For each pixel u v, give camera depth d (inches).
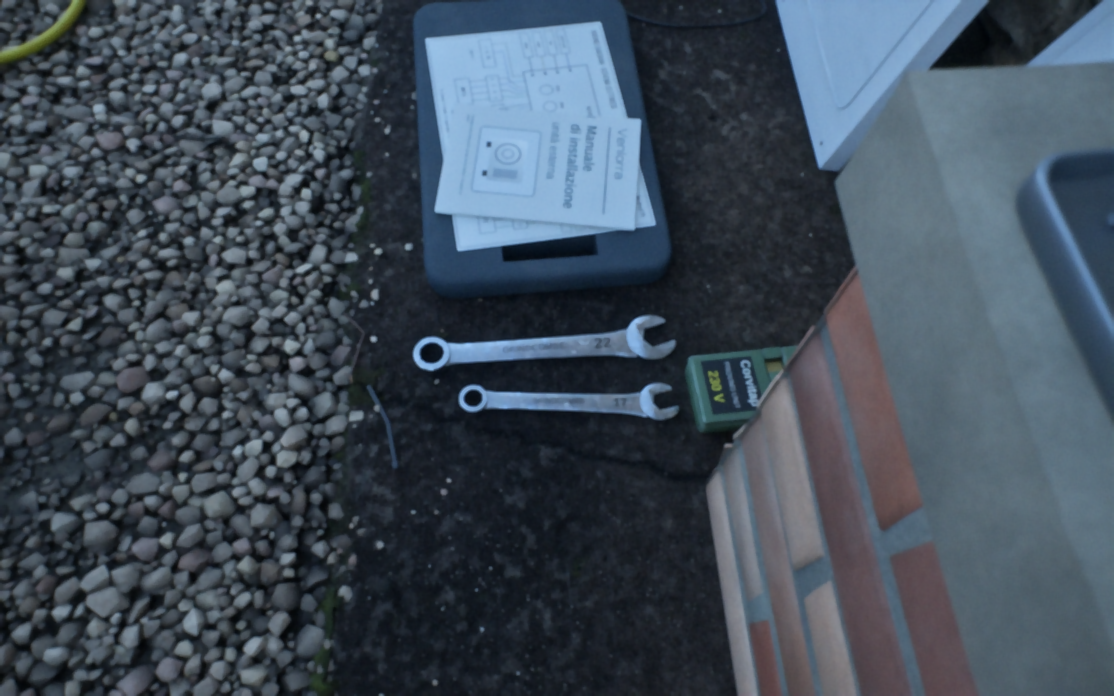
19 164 34.61
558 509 28.31
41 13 38.73
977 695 12.06
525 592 26.98
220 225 33.33
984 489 10.10
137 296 31.83
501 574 27.23
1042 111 11.31
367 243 33.27
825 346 17.38
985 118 11.22
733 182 35.44
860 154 13.19
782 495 20.21
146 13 38.72
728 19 40.03
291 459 28.81
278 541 27.81
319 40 38.40
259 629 26.46
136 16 38.83
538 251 33.01
